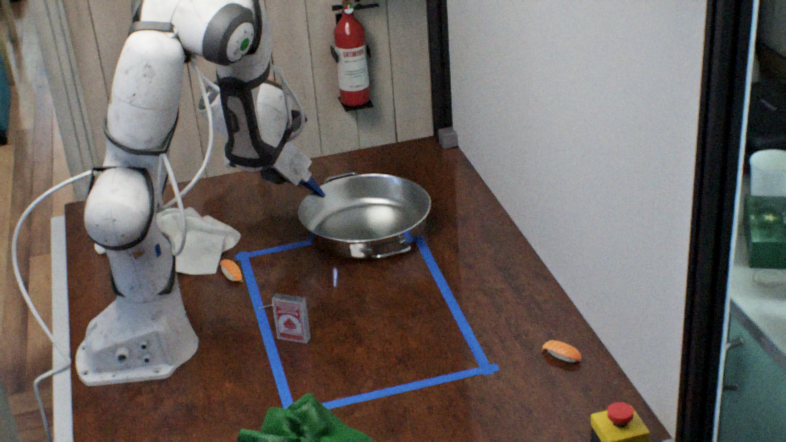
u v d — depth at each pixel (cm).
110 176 189.8
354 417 191.6
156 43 179.2
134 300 200.7
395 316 215.9
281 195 260.1
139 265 196.4
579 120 194.8
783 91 248.9
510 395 193.5
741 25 134.8
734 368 213.7
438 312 216.0
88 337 206.3
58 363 211.4
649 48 163.1
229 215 253.9
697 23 148.0
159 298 201.5
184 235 191.8
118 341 202.9
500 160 243.7
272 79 308.8
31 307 207.3
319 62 309.8
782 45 275.9
